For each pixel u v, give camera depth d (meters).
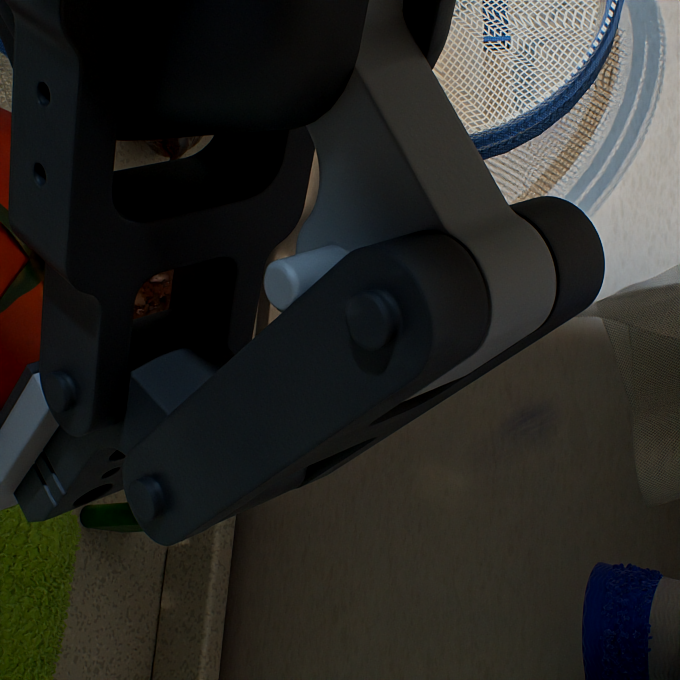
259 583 0.575
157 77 0.112
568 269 0.103
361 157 0.103
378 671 0.518
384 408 0.105
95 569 0.549
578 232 0.105
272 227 0.142
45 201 0.122
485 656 0.489
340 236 0.108
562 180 0.539
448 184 0.101
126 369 0.137
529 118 0.486
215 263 0.144
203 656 0.552
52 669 0.497
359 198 0.105
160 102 0.113
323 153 0.107
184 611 0.567
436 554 0.519
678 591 0.406
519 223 0.102
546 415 0.507
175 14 0.107
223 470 0.119
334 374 0.102
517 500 0.503
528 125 0.488
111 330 0.132
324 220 0.109
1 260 0.170
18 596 0.481
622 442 0.481
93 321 0.131
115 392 0.138
